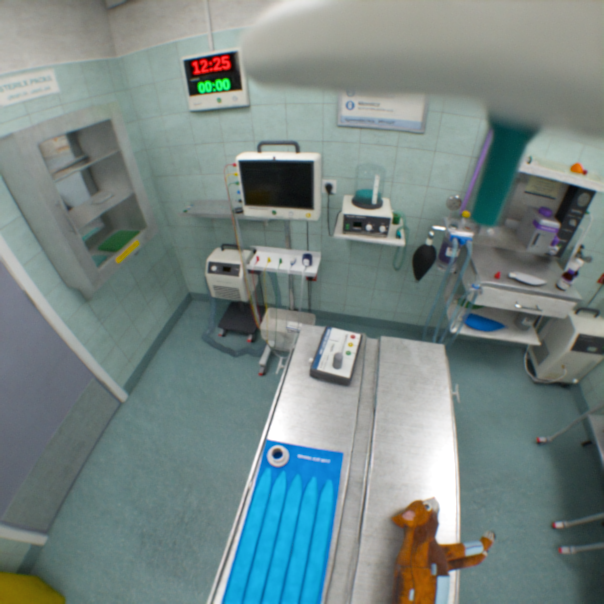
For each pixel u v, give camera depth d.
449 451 0.757
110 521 1.248
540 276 1.293
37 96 0.876
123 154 1.234
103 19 1.022
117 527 1.229
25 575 0.886
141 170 1.670
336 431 0.835
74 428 1.399
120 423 1.704
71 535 1.158
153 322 2.083
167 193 1.836
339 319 2.308
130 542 1.179
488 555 1.062
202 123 1.440
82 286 1.247
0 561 0.823
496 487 1.311
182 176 1.718
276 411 0.893
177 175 1.719
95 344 1.536
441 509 0.640
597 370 1.457
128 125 1.457
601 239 1.249
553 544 1.019
